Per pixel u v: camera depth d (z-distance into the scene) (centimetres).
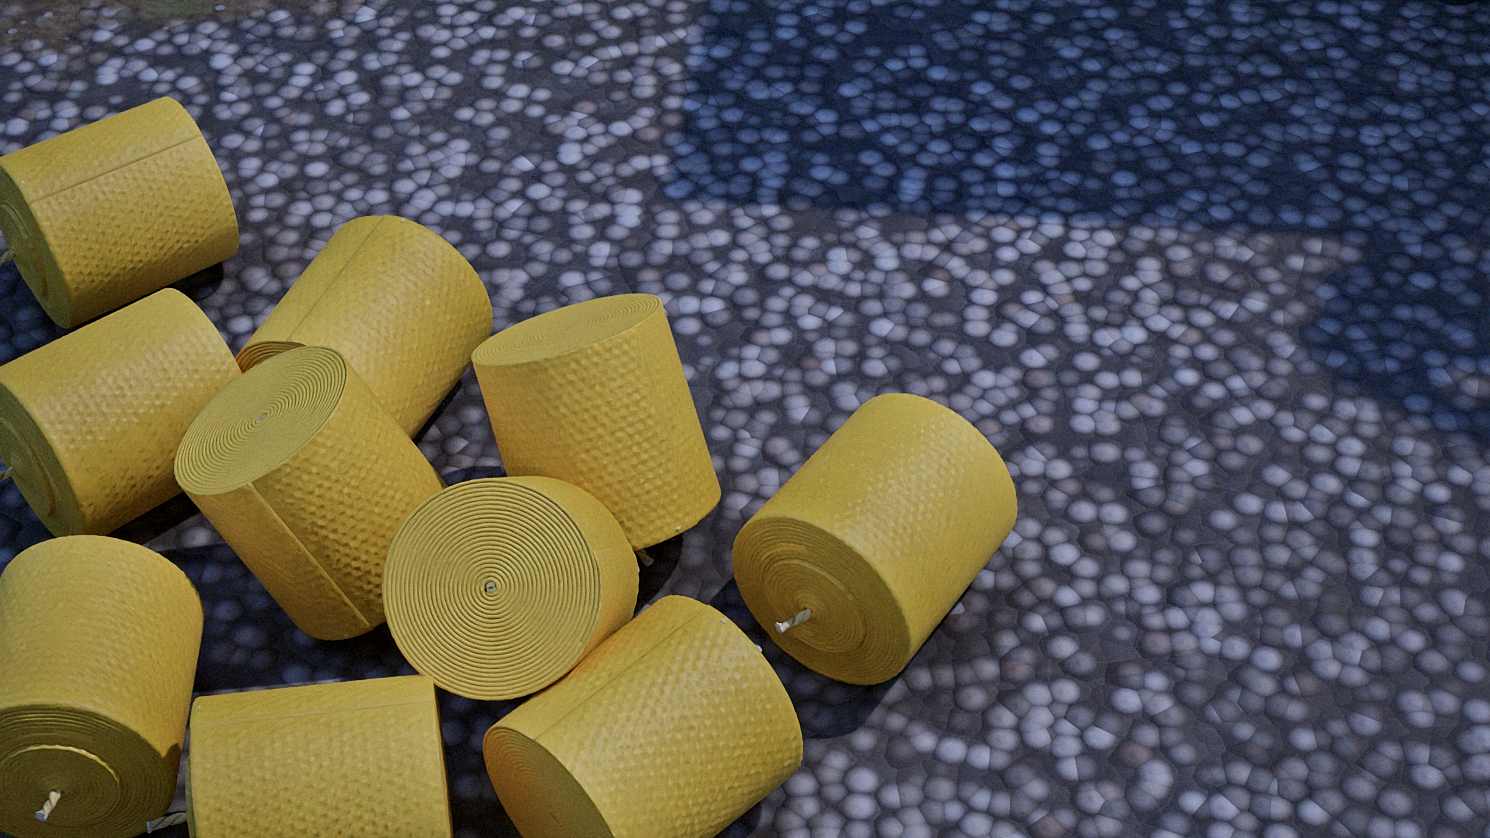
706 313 134.2
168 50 153.0
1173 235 138.3
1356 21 152.9
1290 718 113.1
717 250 138.1
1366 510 122.6
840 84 149.2
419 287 122.9
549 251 138.3
